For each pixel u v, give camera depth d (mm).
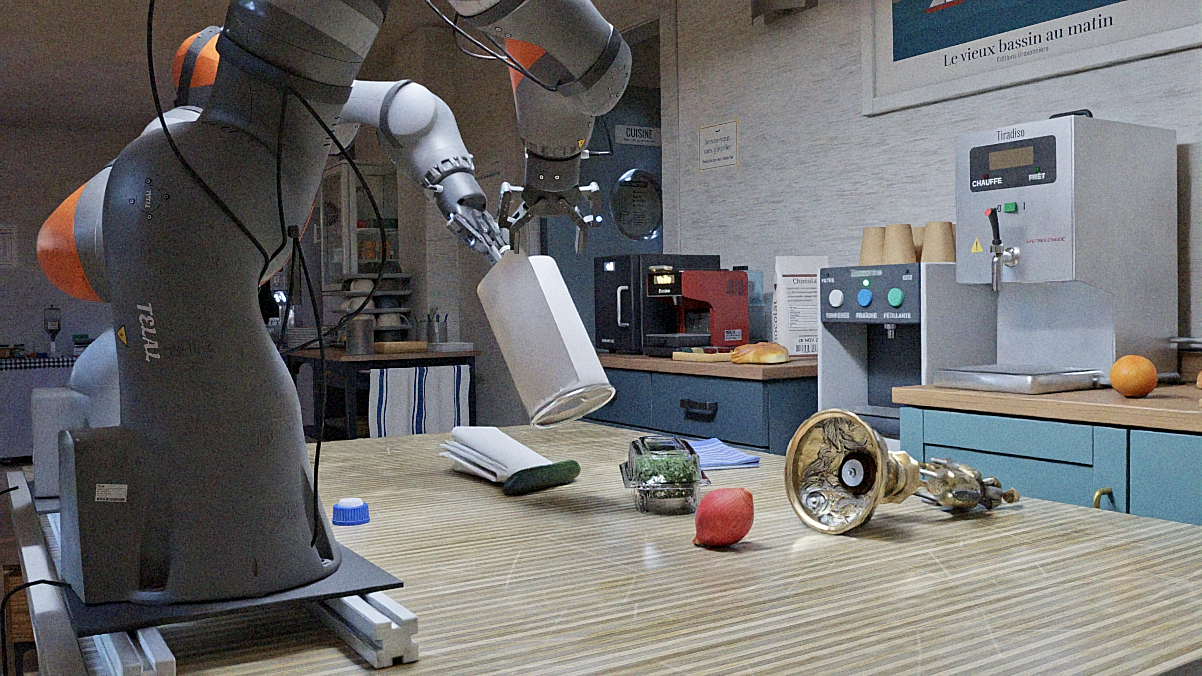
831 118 2919
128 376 949
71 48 5357
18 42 5196
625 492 1687
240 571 929
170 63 5761
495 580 1157
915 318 2173
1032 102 2356
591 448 2208
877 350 2476
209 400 942
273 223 980
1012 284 2108
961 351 2216
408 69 5268
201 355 933
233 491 945
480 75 4916
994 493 1483
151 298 915
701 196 3455
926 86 2589
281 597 932
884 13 2717
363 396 5408
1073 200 1844
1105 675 822
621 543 1328
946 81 2535
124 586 914
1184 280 2064
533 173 1400
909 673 842
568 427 2592
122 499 927
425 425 4401
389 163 5445
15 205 7501
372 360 4358
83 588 900
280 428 989
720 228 3373
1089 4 2207
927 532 1353
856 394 2491
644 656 899
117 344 956
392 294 5170
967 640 920
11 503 1768
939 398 1941
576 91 1265
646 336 3091
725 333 2912
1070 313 1995
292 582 957
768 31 3137
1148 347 1972
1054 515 1438
